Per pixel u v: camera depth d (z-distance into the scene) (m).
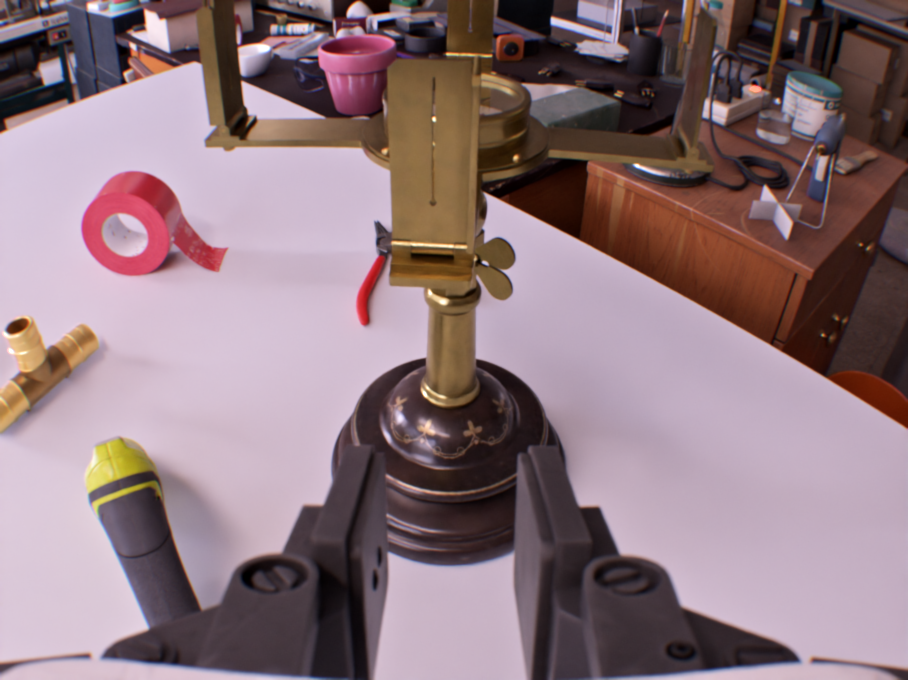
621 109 1.316
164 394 0.577
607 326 0.658
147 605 0.369
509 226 0.794
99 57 2.083
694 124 0.326
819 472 0.518
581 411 0.572
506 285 0.376
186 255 0.703
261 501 0.496
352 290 0.695
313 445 0.539
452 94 0.219
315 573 0.091
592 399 0.583
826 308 1.109
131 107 1.119
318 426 0.555
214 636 0.075
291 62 1.524
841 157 1.170
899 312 2.109
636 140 0.355
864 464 0.522
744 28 3.528
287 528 0.478
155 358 0.612
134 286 0.699
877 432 0.550
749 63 3.443
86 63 2.224
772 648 0.077
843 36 2.963
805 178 1.080
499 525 0.452
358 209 0.820
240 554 0.459
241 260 0.736
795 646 0.401
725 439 0.548
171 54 1.639
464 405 0.456
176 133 1.013
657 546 0.470
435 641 0.415
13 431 0.534
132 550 0.371
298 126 0.361
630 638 0.076
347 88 1.204
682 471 0.522
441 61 0.212
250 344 0.630
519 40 1.493
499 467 0.452
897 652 0.387
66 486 0.494
